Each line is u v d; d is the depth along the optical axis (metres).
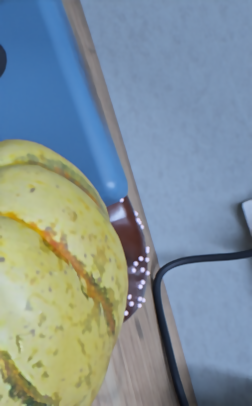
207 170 0.574
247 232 0.552
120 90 0.623
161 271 0.542
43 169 0.186
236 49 0.570
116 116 0.622
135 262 0.384
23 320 0.169
